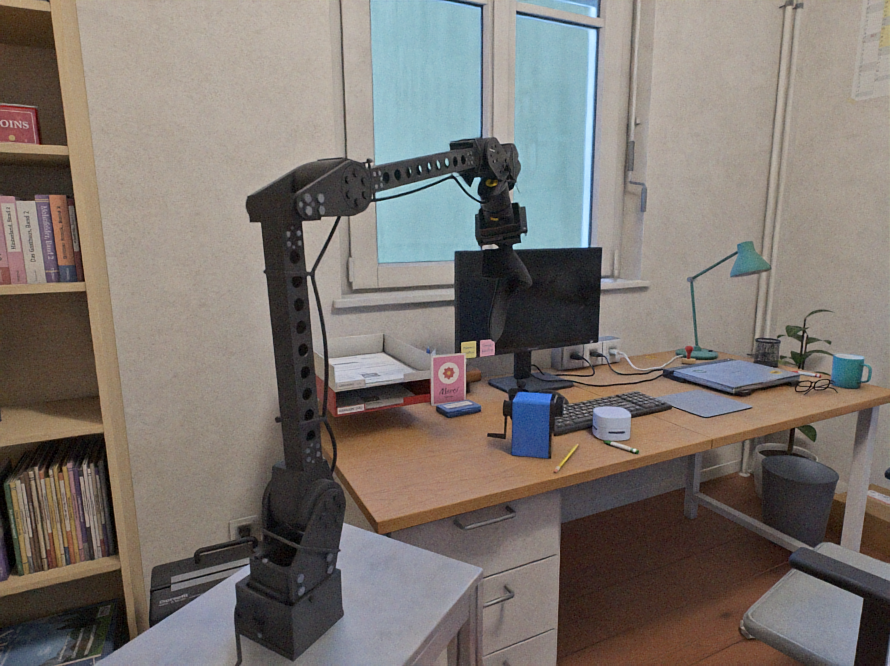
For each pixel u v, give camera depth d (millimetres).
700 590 1921
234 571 1354
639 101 2274
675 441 1316
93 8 1388
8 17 1152
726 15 2329
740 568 2043
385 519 972
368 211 1887
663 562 2083
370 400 1424
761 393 1690
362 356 1644
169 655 647
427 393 1440
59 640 1432
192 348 1616
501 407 1576
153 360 1576
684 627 1744
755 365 1899
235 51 1543
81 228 1201
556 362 1994
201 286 1600
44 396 1464
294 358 634
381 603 734
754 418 1470
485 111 2033
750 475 2807
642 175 2294
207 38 1508
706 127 2380
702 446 1320
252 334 1684
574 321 1824
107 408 1279
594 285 1838
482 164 969
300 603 638
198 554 1383
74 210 1224
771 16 2447
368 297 1820
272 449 1768
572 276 1791
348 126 1812
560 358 1972
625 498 2516
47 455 1370
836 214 2517
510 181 1039
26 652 1392
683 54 2259
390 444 1311
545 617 1239
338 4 1755
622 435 1317
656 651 1646
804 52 2580
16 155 1175
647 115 2244
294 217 592
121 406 1507
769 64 2490
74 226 1228
